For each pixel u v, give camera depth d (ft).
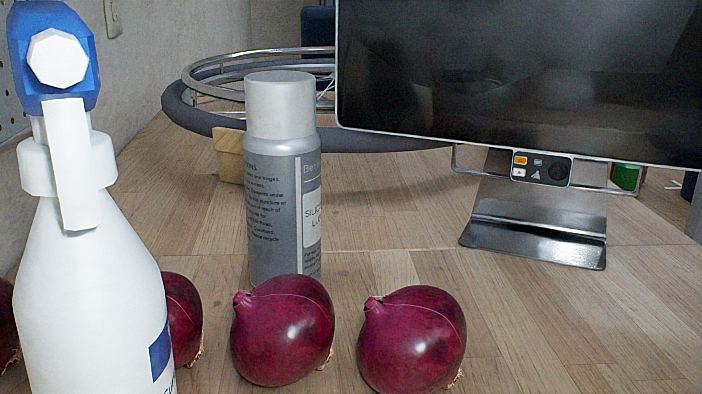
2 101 1.770
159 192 2.479
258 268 1.692
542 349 1.508
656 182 11.012
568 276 1.863
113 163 0.822
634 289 1.794
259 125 1.537
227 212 2.293
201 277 1.822
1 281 1.364
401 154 3.019
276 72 1.619
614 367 1.444
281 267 1.663
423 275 1.855
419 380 1.214
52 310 0.766
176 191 2.492
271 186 1.574
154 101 3.855
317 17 5.628
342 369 1.422
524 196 2.147
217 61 3.588
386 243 2.062
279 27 11.371
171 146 3.088
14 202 1.975
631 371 1.431
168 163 2.831
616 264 1.942
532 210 2.153
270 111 1.512
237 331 1.307
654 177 11.271
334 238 2.093
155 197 2.426
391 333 1.238
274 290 1.312
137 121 3.453
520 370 1.428
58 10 0.673
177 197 2.430
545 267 1.916
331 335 1.327
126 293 0.799
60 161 0.670
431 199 2.451
